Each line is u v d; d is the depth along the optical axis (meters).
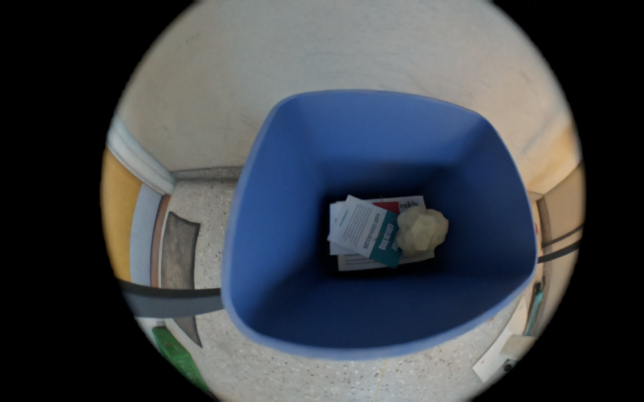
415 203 0.305
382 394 0.135
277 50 0.124
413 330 0.064
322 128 0.195
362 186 0.344
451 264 0.222
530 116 0.094
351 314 0.103
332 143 0.222
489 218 0.148
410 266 0.340
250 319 0.064
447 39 0.080
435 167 0.264
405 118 0.172
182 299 0.054
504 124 0.155
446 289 0.128
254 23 0.074
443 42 0.087
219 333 0.228
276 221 0.144
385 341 0.057
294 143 0.193
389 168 0.277
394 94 0.143
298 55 0.136
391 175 0.299
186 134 0.244
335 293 0.168
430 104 0.145
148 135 0.175
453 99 0.163
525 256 0.067
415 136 0.199
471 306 0.066
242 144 0.313
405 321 0.079
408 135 0.199
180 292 0.061
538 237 0.277
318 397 0.134
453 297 0.099
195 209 0.437
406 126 0.184
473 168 0.185
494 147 0.133
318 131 0.199
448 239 0.249
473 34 0.051
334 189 0.360
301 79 0.173
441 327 0.056
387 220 0.286
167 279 0.270
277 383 0.156
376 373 0.197
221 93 0.170
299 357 0.231
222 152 0.340
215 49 0.086
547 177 0.188
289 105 0.151
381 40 0.111
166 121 0.172
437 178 0.291
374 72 0.157
